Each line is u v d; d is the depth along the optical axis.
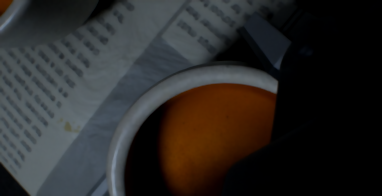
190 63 0.133
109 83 0.140
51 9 0.093
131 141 0.080
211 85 0.088
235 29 0.128
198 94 0.089
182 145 0.092
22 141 0.152
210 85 0.088
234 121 0.089
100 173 0.146
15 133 0.152
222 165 0.091
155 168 0.095
